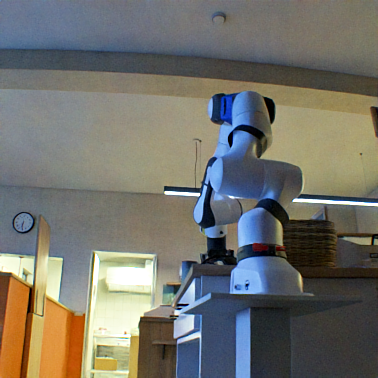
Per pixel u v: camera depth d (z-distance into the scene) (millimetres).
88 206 6398
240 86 3547
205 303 852
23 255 6025
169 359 3443
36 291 3665
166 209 6489
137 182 6173
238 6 2975
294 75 3564
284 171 1047
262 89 3573
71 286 5905
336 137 4747
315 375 1091
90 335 5897
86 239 6195
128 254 6238
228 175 1026
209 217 1431
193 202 6571
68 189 6477
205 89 3608
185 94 3688
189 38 3330
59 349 4945
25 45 3403
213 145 5053
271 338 885
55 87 3605
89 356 5830
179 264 6172
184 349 1881
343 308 1171
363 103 3674
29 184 6347
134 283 9005
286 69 3582
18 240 6091
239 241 1013
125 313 9647
